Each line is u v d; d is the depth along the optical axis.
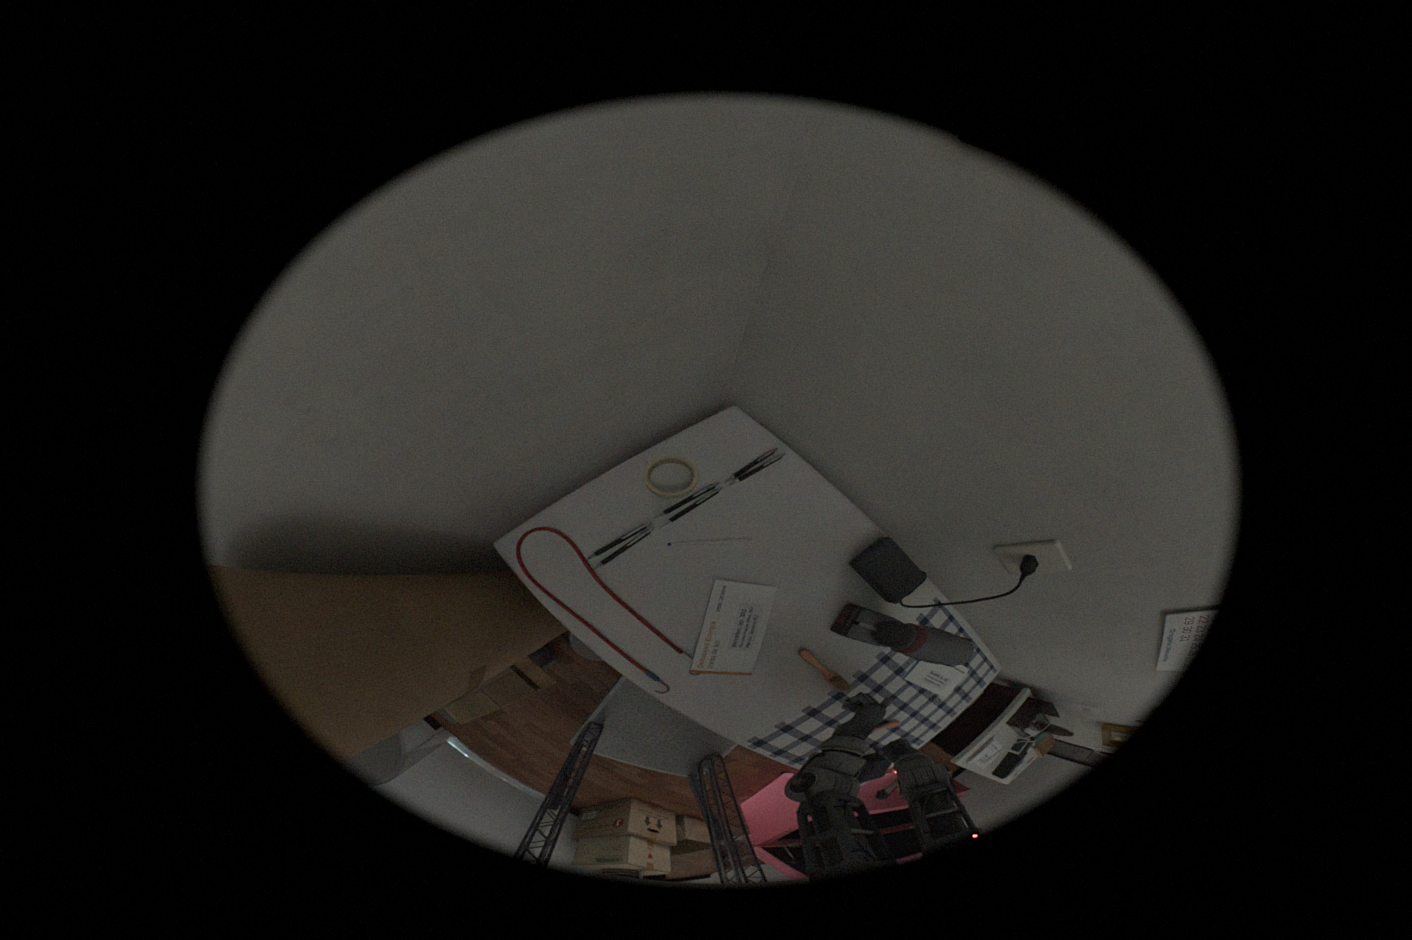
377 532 0.253
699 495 0.528
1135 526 0.126
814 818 0.093
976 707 0.484
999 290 0.128
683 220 0.158
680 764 0.693
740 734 0.379
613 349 0.311
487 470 0.357
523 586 0.550
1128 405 0.094
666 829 0.413
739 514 0.532
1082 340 0.099
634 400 0.456
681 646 0.440
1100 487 0.161
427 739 0.469
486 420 0.277
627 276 0.208
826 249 0.209
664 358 0.392
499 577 0.518
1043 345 0.137
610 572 0.470
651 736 0.747
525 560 0.455
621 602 0.448
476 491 0.376
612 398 0.412
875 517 0.584
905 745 0.277
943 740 0.420
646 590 0.468
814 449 0.573
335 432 0.124
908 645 0.276
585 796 0.600
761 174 0.110
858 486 0.553
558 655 0.978
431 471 0.270
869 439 0.436
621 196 0.104
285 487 0.092
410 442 0.212
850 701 0.328
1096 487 0.166
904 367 0.289
